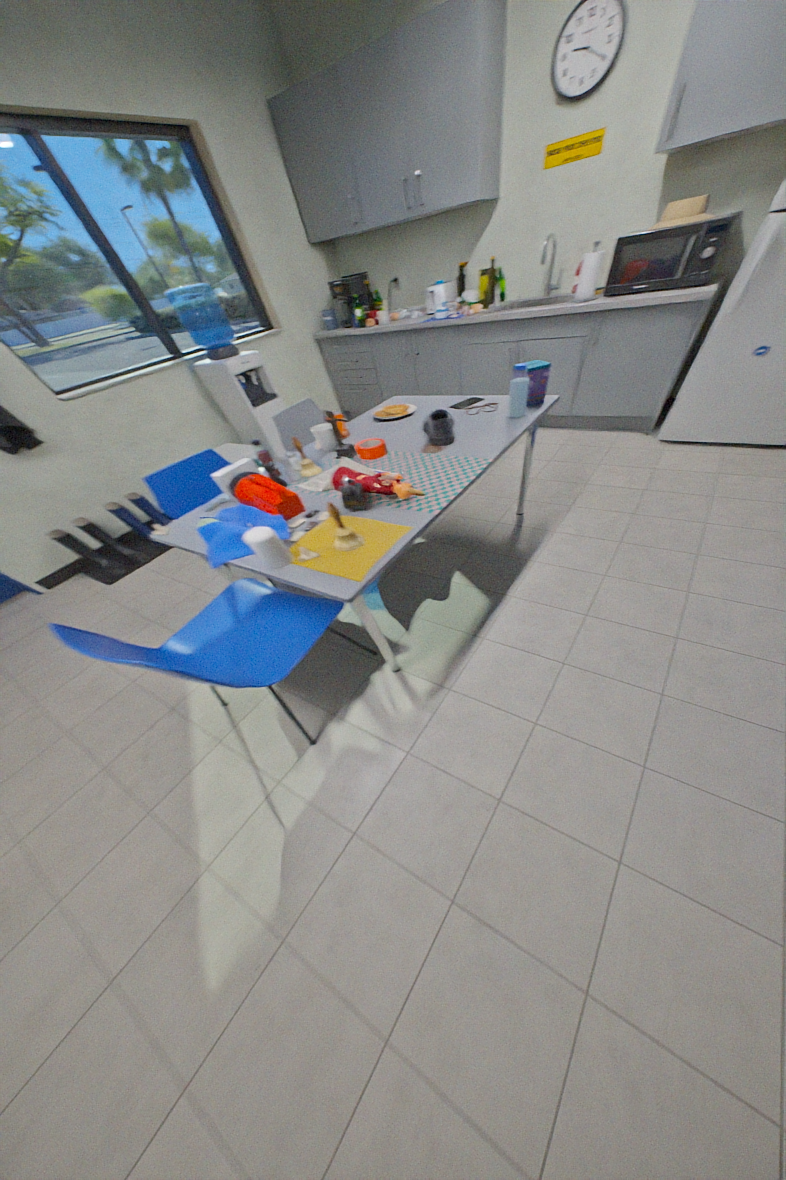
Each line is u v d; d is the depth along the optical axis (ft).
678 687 3.841
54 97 4.993
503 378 8.434
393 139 6.506
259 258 7.903
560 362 7.627
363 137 6.658
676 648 4.174
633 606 4.705
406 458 4.056
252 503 3.562
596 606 4.799
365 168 7.003
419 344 8.655
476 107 5.791
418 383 9.530
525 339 7.563
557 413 8.548
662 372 6.984
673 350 6.637
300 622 3.568
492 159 6.515
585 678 4.080
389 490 3.250
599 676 4.071
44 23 4.707
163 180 45.966
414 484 3.576
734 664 3.928
